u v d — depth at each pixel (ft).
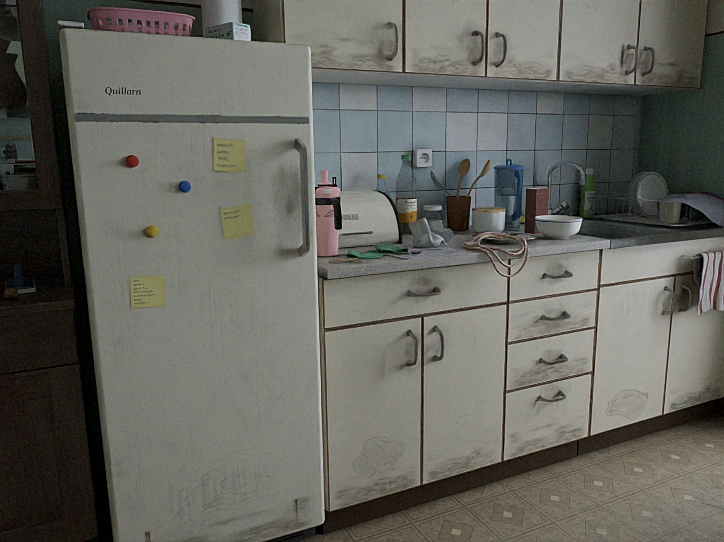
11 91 5.070
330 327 5.412
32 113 4.844
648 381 7.521
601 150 8.929
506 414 6.549
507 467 6.919
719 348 8.060
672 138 8.755
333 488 5.722
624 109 8.994
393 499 6.268
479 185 8.063
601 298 6.895
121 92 4.221
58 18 5.646
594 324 6.917
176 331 4.678
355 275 5.289
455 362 6.114
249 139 4.674
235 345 4.910
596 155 8.902
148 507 4.819
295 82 4.757
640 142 9.256
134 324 4.529
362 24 5.916
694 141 8.449
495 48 6.646
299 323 5.129
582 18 7.112
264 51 4.609
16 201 4.900
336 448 5.661
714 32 8.040
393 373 5.801
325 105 6.916
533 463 7.097
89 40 4.080
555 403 6.856
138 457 4.714
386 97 7.238
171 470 4.851
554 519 6.156
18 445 4.921
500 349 6.351
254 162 4.722
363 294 5.506
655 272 7.230
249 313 4.916
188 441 4.872
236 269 4.805
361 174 7.265
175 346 4.694
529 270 6.342
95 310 4.392
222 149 4.592
